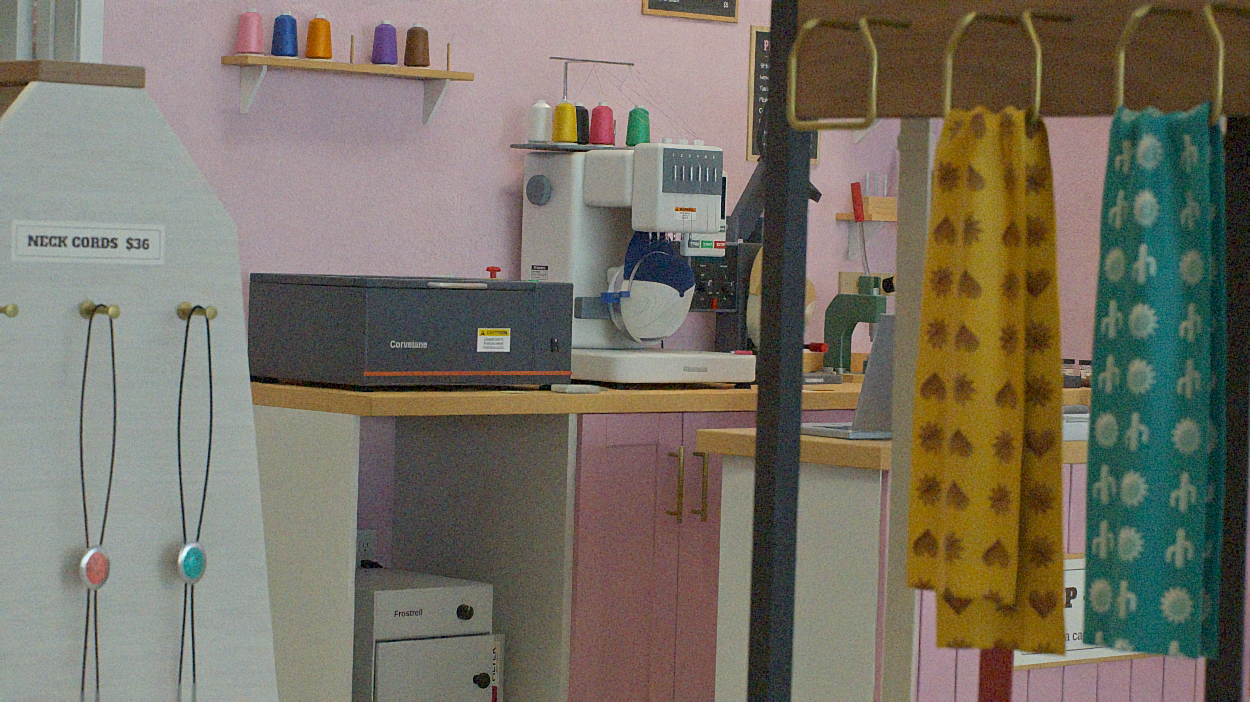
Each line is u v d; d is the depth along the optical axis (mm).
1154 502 2467
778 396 2871
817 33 2841
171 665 3680
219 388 3707
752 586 2895
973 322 2605
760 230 7911
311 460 6593
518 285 6864
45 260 3540
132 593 3639
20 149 3513
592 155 7322
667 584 7075
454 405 6588
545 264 7410
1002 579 2593
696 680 7149
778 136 2872
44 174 3535
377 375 6617
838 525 5462
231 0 6965
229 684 3736
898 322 2880
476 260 7464
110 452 3610
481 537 7098
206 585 3707
